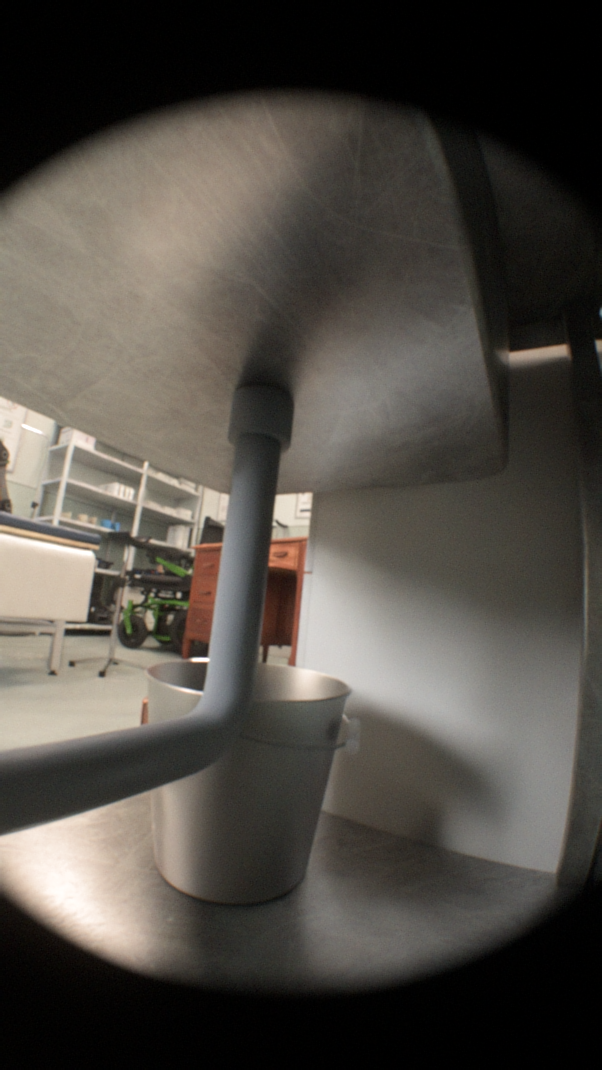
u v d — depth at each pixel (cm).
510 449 58.9
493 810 50.6
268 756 36.5
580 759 41.0
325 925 33.7
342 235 18.1
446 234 17.2
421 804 55.6
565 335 52.0
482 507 59.6
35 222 17.5
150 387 34.5
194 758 24.9
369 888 40.1
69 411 40.4
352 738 40.7
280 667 59.1
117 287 22.6
